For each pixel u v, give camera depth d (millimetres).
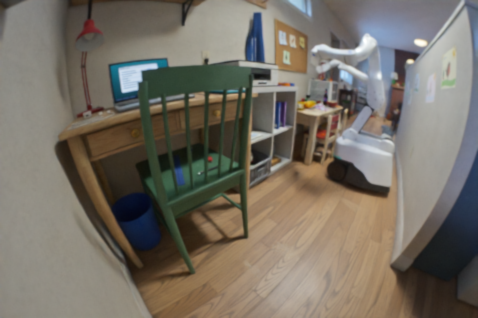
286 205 1180
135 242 761
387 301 420
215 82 468
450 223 348
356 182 1228
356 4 1875
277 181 1464
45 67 273
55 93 392
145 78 349
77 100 686
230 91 793
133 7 687
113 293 323
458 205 315
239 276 711
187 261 669
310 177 1498
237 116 604
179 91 413
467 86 199
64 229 250
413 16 1284
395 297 417
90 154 450
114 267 493
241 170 752
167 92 395
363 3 1740
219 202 1233
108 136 481
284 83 1352
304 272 699
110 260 495
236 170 749
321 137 1606
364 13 2105
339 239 852
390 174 1061
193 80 423
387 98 4352
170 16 879
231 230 991
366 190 1247
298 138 2456
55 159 329
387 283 506
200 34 1088
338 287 584
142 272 684
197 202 651
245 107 621
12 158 115
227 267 759
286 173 1579
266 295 611
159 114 596
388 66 3899
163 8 819
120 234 588
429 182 525
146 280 646
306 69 2287
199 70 422
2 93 80
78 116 621
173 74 386
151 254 797
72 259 219
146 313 451
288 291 618
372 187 1150
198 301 584
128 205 873
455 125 321
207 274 719
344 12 2384
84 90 640
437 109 537
